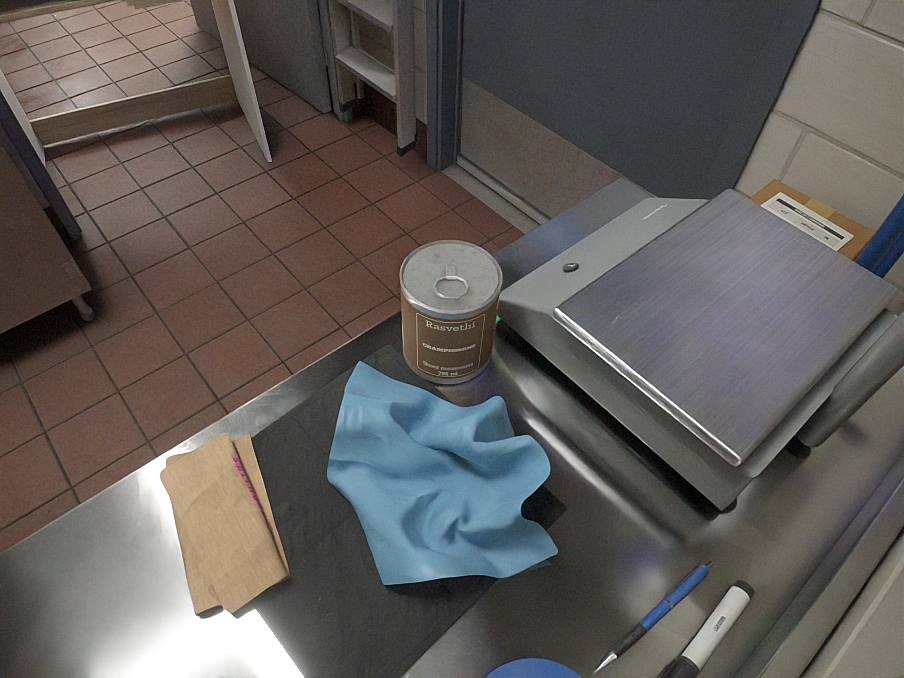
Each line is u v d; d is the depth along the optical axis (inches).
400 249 78.53
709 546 21.19
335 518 21.46
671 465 22.30
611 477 22.77
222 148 91.33
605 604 19.91
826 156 45.70
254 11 95.74
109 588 19.77
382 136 94.16
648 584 20.34
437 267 23.12
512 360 26.04
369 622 19.34
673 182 61.68
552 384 25.32
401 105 79.15
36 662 18.30
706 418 19.66
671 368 20.88
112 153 90.30
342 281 74.79
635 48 57.10
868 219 45.66
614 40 58.43
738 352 21.39
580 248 27.72
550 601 19.94
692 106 55.62
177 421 62.01
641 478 22.77
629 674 18.61
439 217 82.61
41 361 66.18
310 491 22.06
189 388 64.54
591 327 21.93
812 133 45.73
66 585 19.77
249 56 105.80
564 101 67.50
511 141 77.92
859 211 45.89
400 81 76.50
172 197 83.99
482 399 24.78
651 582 20.38
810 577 20.57
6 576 19.87
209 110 97.74
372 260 77.17
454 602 19.81
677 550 21.09
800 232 25.50
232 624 19.22
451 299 22.10
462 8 71.93
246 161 89.43
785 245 24.96
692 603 19.98
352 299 73.00
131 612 19.33
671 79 55.86
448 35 73.71
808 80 43.94
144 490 21.94
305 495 21.96
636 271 23.77
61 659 18.38
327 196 84.83
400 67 75.08
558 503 22.04
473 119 81.63
